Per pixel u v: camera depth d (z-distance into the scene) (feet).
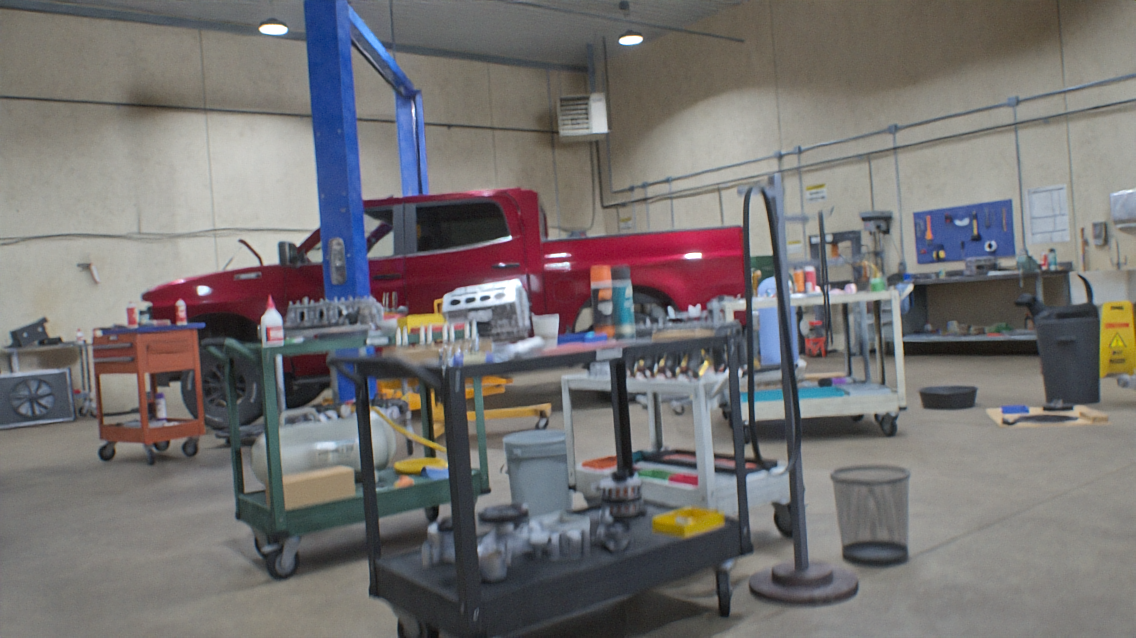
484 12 41.345
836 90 38.882
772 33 41.518
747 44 42.742
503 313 21.617
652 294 26.766
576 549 7.842
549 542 7.679
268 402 10.446
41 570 11.814
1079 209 31.098
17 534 14.171
